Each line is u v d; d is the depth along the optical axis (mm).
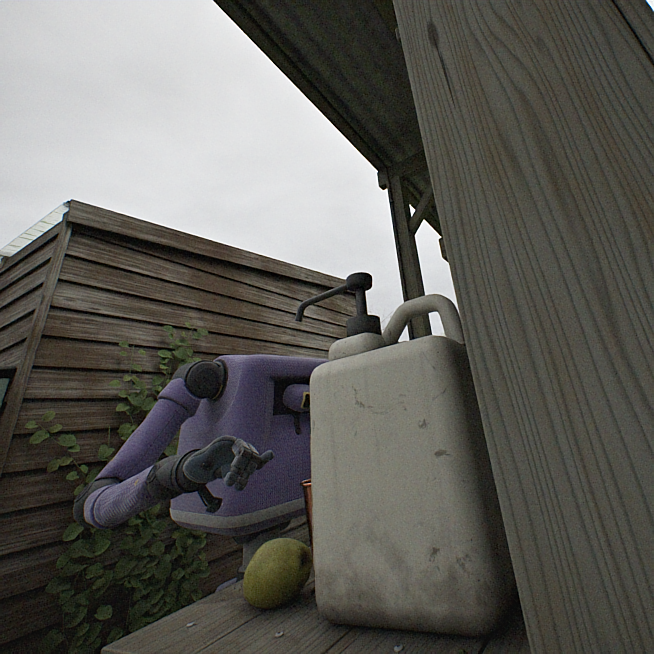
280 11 1229
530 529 221
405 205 1715
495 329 269
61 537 1243
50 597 1184
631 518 201
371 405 361
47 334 1380
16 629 1102
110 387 1503
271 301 2435
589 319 242
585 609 198
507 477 236
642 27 287
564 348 243
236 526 881
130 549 1346
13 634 1093
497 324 270
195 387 976
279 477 979
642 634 185
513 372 254
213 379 1017
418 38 416
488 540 292
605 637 191
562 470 223
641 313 229
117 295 1641
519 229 285
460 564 282
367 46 1356
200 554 1554
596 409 224
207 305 2009
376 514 325
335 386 388
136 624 1299
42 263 1558
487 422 252
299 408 1073
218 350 1979
